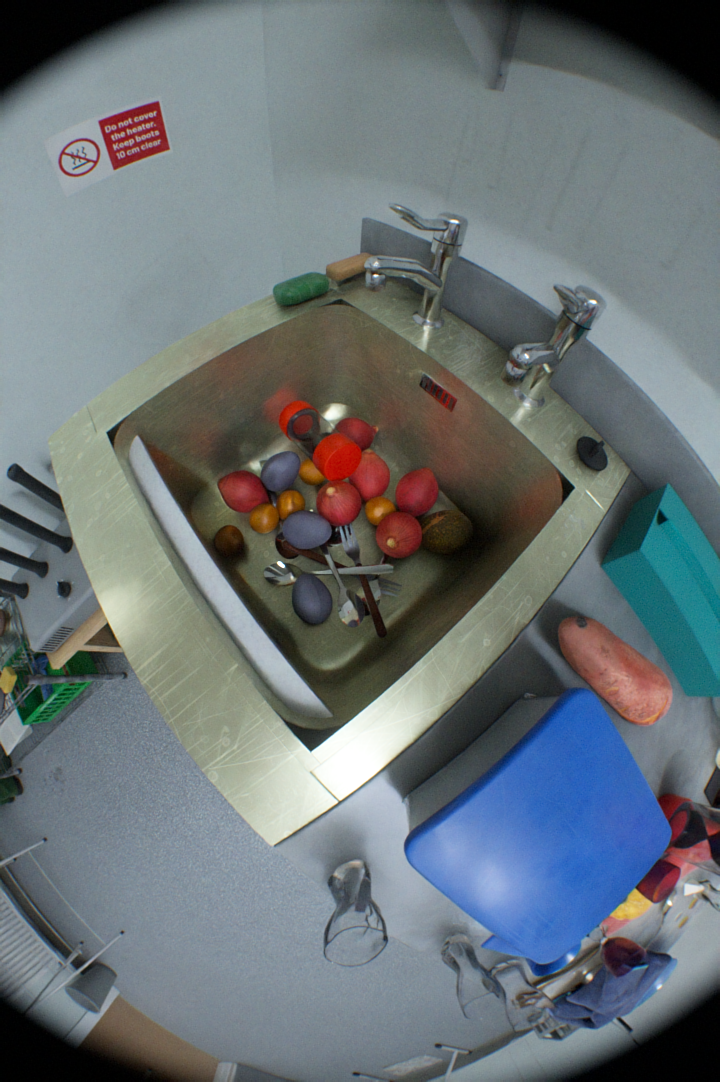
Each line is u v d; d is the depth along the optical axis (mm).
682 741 220
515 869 130
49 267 266
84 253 296
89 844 736
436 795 204
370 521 519
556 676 249
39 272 258
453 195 252
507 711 235
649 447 286
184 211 356
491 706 241
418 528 468
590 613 269
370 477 497
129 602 254
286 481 512
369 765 223
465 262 316
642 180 96
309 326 410
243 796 208
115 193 242
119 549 268
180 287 497
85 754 888
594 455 308
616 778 148
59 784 815
